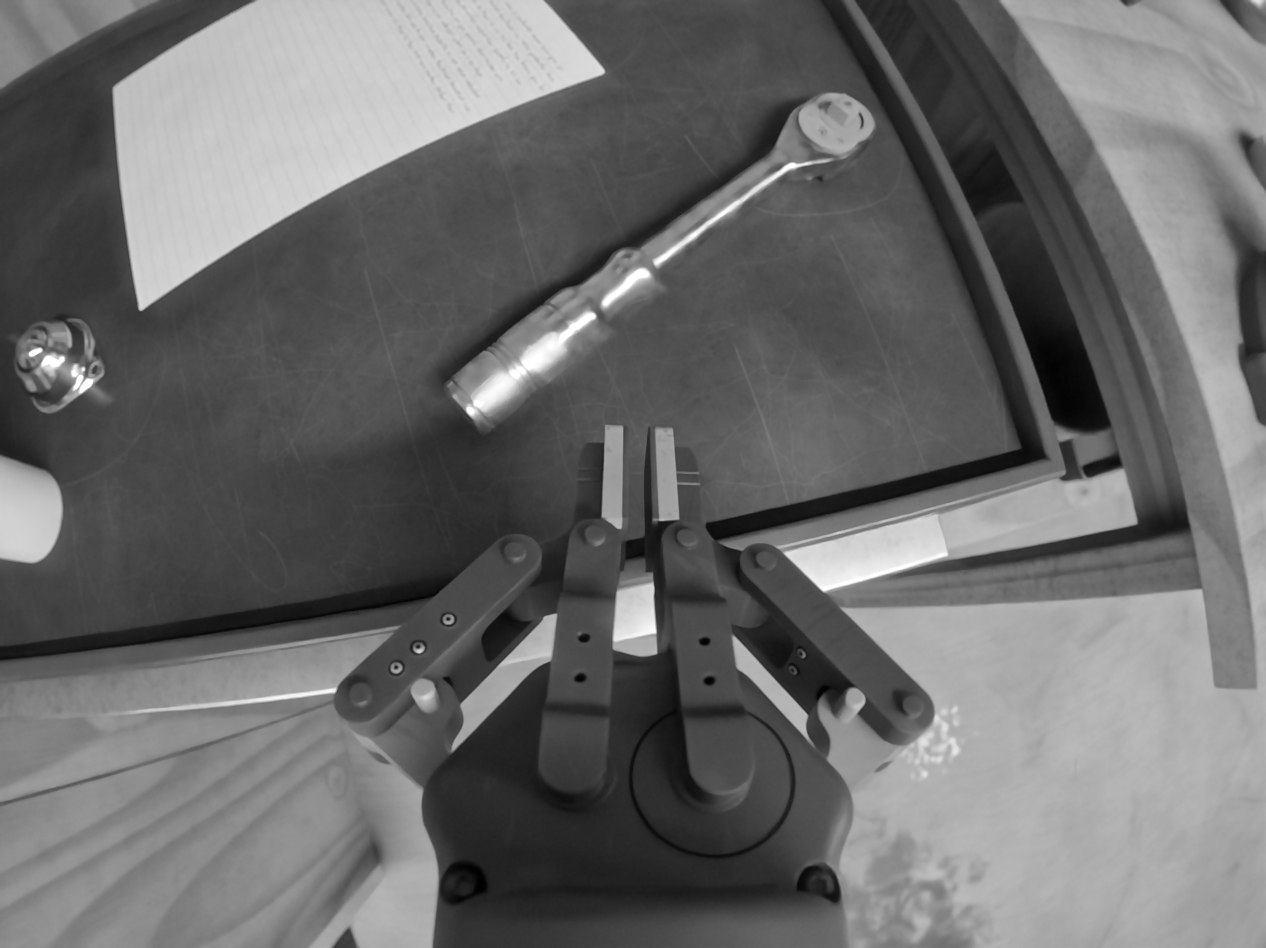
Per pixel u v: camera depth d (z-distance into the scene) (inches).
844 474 10.64
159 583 9.45
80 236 10.76
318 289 10.76
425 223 11.15
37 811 11.94
